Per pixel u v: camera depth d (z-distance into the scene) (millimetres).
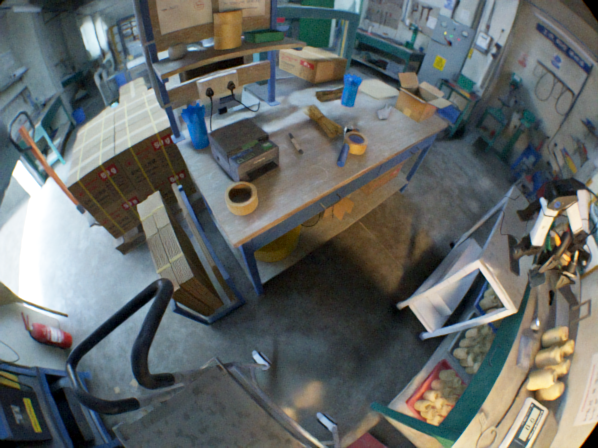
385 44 2906
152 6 400
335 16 1084
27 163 1315
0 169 770
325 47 4596
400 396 843
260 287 1224
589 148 809
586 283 476
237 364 878
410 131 1059
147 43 499
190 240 1449
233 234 654
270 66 909
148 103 1234
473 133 2389
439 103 1014
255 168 729
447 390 762
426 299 1113
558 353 270
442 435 373
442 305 1019
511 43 1372
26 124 1177
